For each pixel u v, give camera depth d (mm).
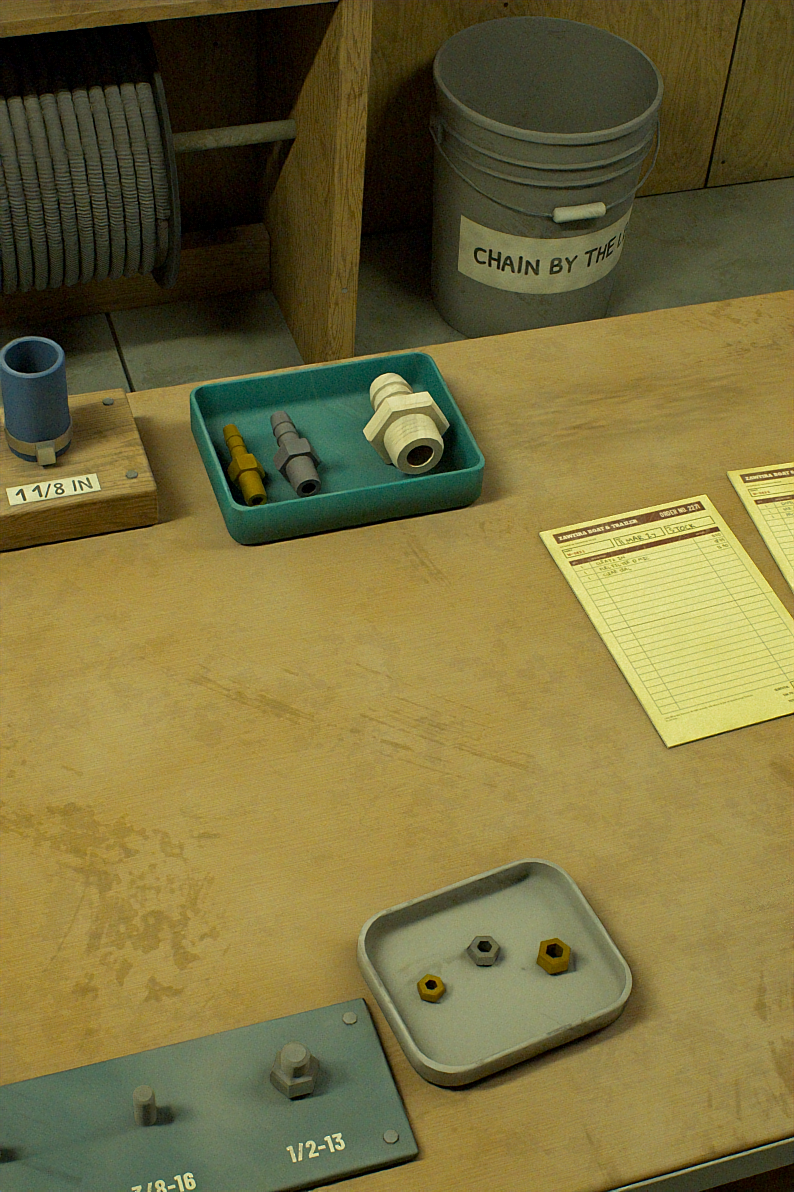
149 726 937
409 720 951
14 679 953
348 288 2346
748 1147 798
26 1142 769
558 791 925
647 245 2799
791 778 940
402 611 1004
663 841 907
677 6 2646
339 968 846
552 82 2590
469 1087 808
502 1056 800
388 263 2726
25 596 994
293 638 985
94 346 2551
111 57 2175
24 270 2210
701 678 980
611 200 2441
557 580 1027
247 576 1015
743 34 2719
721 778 937
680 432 1121
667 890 887
